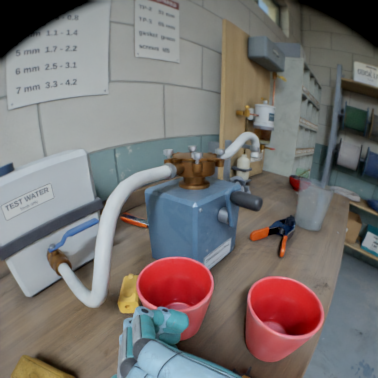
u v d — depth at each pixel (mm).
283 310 313
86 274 435
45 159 306
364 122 1112
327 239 571
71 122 422
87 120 455
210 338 321
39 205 309
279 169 1210
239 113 731
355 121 1165
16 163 358
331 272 447
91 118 461
